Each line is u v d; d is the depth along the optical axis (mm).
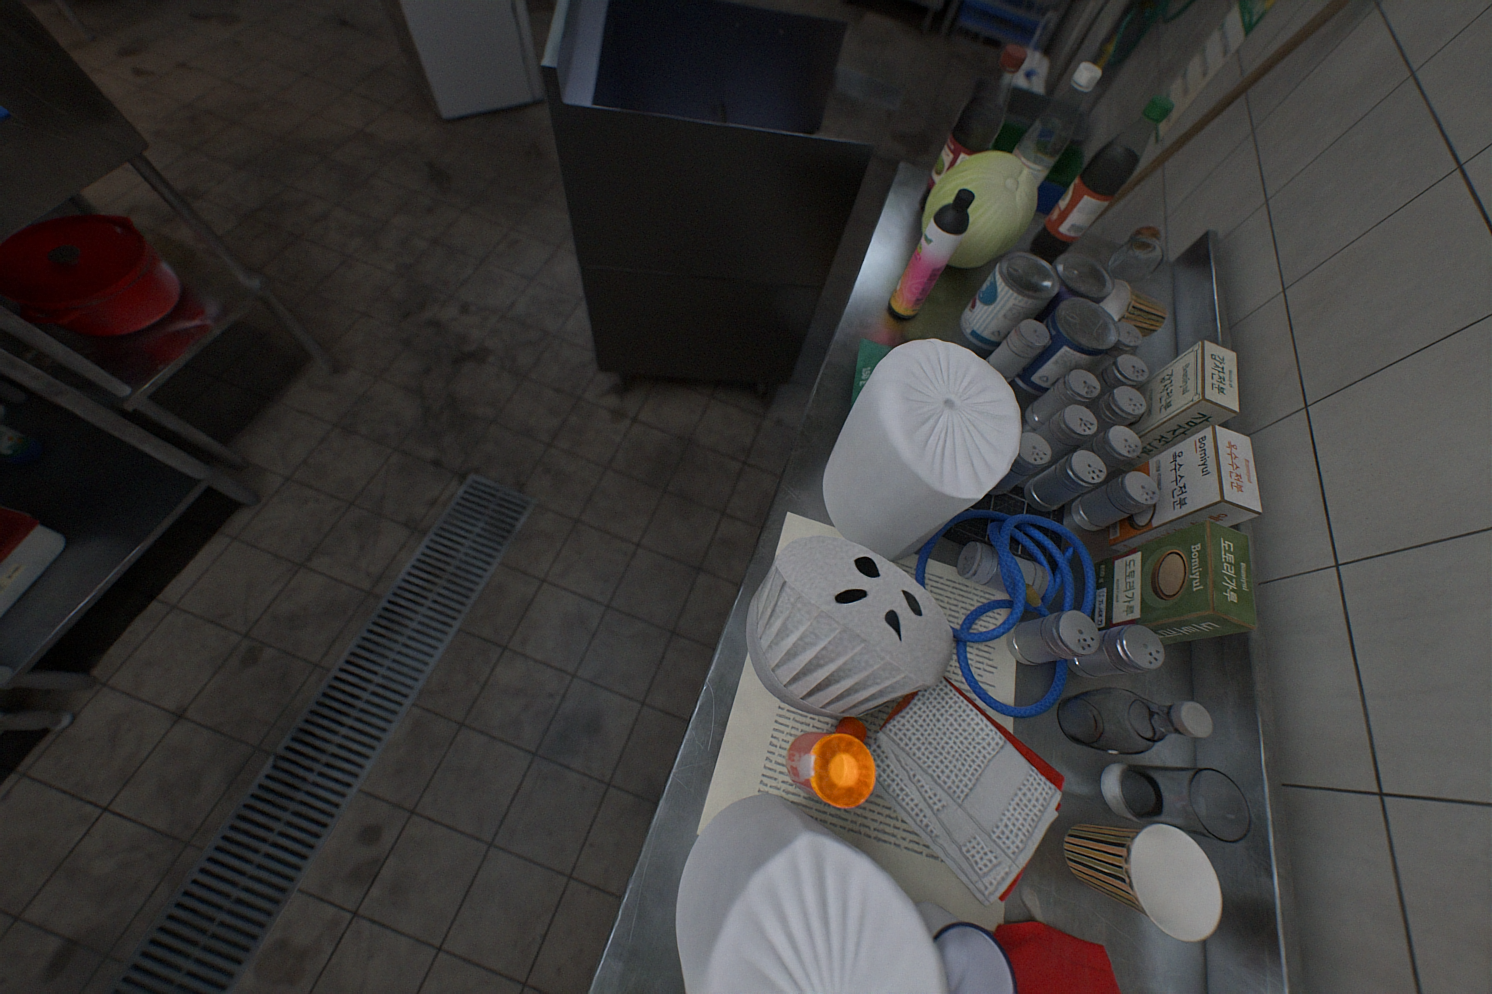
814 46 1200
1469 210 605
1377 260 688
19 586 1079
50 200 904
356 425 1549
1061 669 642
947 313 897
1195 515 624
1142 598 616
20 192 869
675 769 545
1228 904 540
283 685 1244
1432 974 420
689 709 1352
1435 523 527
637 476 1612
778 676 521
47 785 1106
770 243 1167
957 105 2828
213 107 2015
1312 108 901
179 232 1748
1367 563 570
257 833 1122
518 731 1275
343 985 1043
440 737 1246
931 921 479
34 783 1104
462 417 1611
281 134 2007
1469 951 407
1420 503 545
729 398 1787
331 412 1555
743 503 1626
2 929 1007
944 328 881
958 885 537
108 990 993
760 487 1658
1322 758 542
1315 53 945
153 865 1077
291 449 1490
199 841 1103
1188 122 1275
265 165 1929
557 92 877
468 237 1924
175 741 1169
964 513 713
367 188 1954
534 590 1422
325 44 2273
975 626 661
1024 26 2991
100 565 1137
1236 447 625
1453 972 410
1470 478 514
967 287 934
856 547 481
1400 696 502
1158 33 1653
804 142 965
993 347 872
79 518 1171
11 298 1037
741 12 1138
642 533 1536
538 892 1149
